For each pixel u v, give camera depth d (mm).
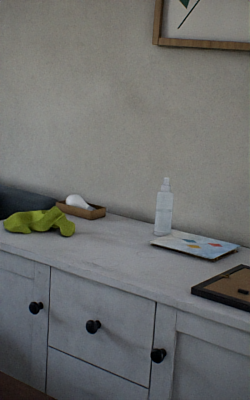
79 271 1622
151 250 1794
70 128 2239
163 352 1508
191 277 1602
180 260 1726
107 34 2092
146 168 2072
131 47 2044
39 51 2276
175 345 1500
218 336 1420
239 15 1803
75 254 1718
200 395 1479
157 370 1533
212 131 1914
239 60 1833
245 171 1868
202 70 1906
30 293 1767
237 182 1887
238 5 1801
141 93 2045
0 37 2380
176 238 1873
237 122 1862
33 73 2307
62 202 2161
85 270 1609
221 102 1884
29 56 2308
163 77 1989
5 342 1856
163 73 1987
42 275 1719
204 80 1907
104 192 2187
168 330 1498
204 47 1865
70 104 2224
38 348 1766
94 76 2147
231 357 1417
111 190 2168
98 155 2181
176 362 1507
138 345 1557
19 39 2325
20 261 1762
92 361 1653
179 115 1973
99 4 2095
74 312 1668
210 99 1903
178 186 2009
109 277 1567
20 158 2403
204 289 1478
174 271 1637
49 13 2226
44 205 2182
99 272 1594
